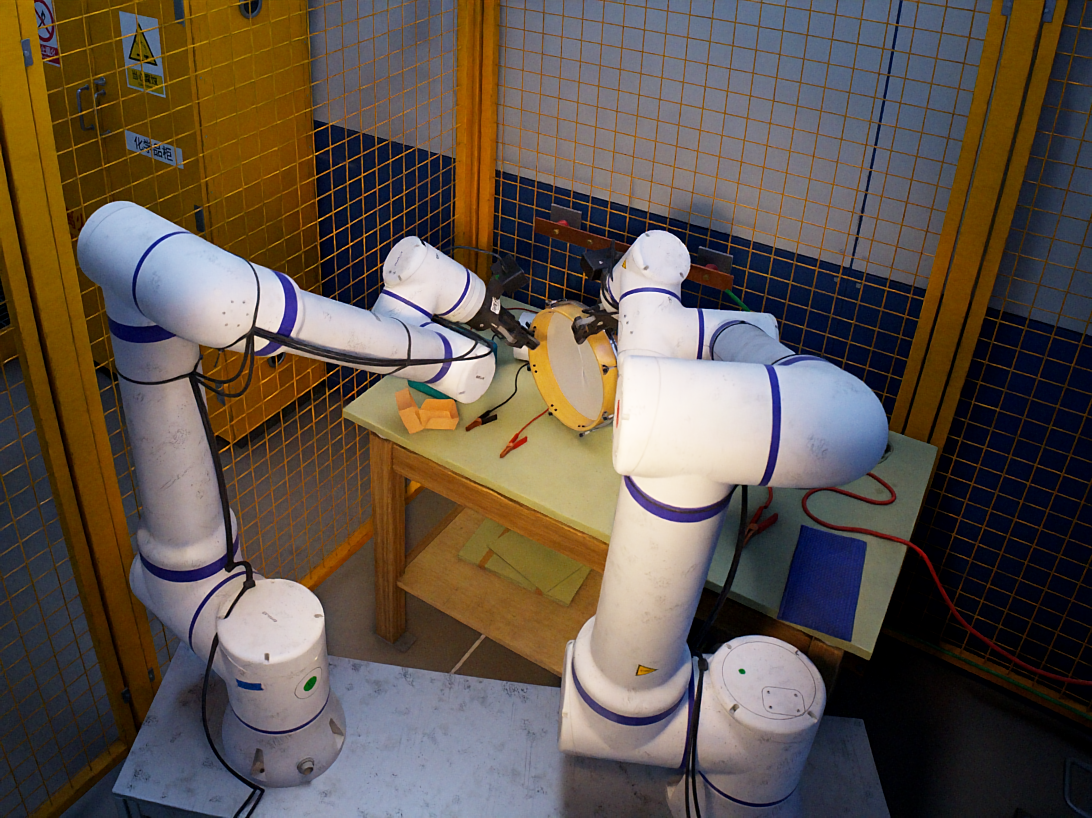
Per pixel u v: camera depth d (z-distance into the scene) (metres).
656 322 1.418
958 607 2.016
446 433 1.892
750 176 2.039
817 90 1.882
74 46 2.727
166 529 1.323
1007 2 1.512
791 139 1.865
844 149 1.883
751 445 0.831
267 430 3.044
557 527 1.758
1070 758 1.553
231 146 2.599
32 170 1.351
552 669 1.922
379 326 1.339
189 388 1.248
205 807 1.283
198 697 1.463
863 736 1.346
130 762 1.349
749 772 1.134
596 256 1.676
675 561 0.938
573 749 1.177
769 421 0.831
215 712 1.437
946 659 1.969
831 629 1.383
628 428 0.854
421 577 2.175
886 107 1.800
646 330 1.413
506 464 1.799
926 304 1.771
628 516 0.950
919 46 1.722
